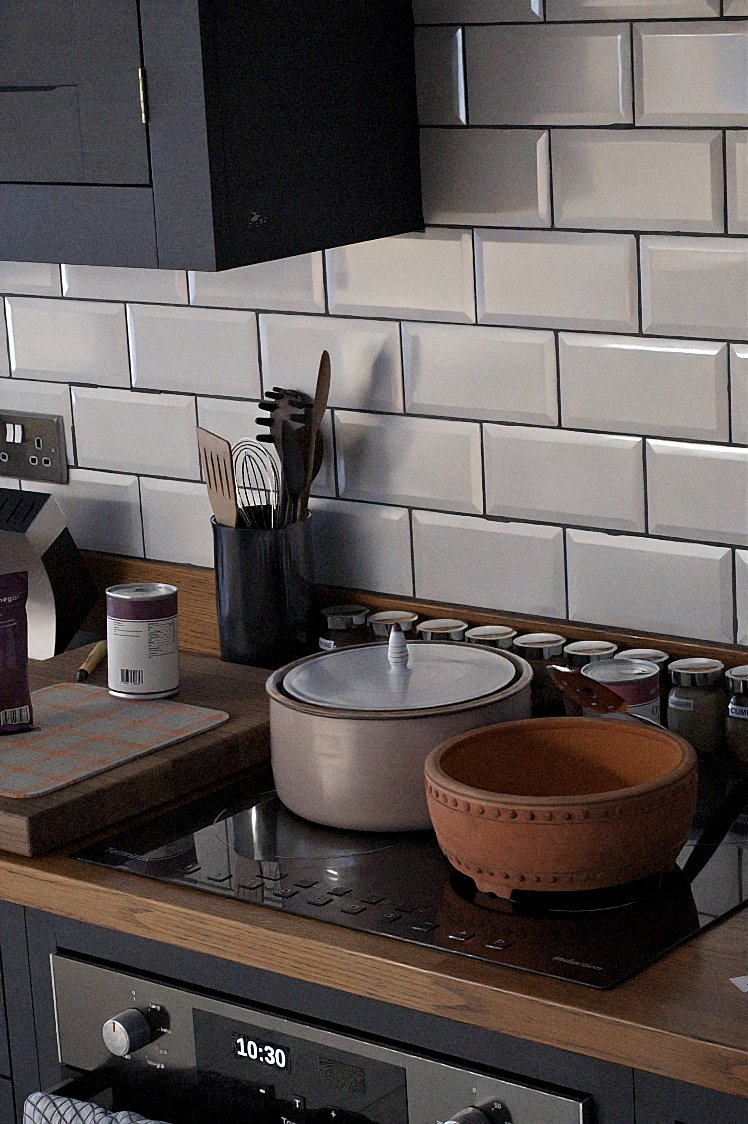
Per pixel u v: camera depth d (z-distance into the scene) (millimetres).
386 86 2681
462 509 2804
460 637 2779
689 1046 1972
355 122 2648
